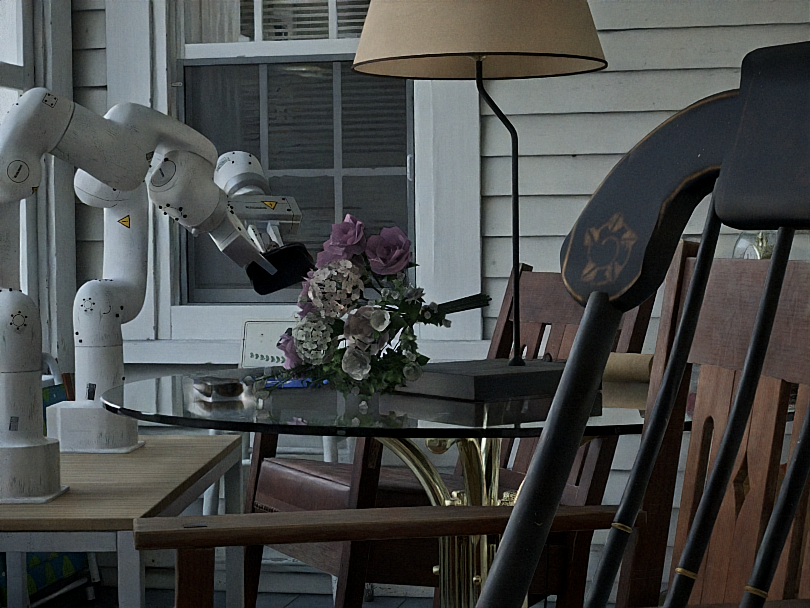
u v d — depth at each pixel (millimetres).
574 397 1128
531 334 3963
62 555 4406
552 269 4480
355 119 4611
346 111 4615
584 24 2434
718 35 4378
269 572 4681
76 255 4754
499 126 4502
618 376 2655
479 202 4496
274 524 1943
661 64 4400
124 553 2164
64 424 2823
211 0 4793
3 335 2307
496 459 2690
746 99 1084
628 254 1143
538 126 4481
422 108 4534
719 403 1862
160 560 4734
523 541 1100
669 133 1142
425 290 4552
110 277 2957
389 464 4587
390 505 3390
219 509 4701
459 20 2355
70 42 4708
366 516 1990
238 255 2484
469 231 4504
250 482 3819
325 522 1952
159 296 4704
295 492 3584
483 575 2552
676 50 4397
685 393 2019
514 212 2520
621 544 1062
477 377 2362
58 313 4623
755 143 1067
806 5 4326
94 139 2353
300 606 4500
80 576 4533
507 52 2341
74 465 2670
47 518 2168
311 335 2404
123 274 2954
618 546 1061
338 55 4607
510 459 4524
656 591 2021
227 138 4686
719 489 1018
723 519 1803
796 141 1035
